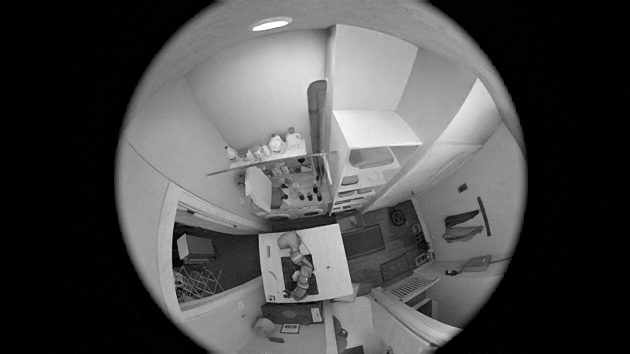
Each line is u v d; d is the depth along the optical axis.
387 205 2.367
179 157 0.539
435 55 0.291
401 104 0.814
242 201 1.459
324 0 0.085
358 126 0.765
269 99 0.930
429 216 1.989
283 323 0.870
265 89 0.834
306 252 1.443
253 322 0.691
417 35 0.170
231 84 0.685
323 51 0.632
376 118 0.831
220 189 1.051
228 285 1.571
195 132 0.700
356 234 2.251
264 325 0.655
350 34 0.379
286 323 0.876
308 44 0.567
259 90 0.826
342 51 0.482
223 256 1.907
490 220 0.570
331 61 0.594
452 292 0.620
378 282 1.718
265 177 1.402
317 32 0.484
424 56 0.373
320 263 1.368
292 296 1.001
